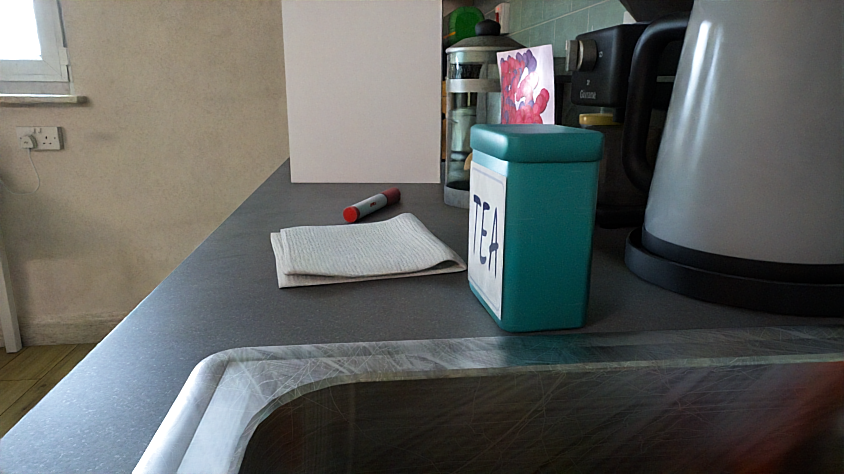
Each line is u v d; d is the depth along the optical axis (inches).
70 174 89.38
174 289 16.52
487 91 26.12
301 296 15.97
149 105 88.13
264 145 91.23
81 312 94.65
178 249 93.78
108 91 87.10
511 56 22.63
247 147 91.04
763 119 14.65
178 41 86.41
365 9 32.72
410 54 33.28
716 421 12.36
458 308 15.12
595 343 12.81
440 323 14.15
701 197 15.78
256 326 13.96
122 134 88.74
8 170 88.36
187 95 88.33
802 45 14.14
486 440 11.90
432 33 33.00
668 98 22.37
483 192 14.53
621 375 11.96
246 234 22.70
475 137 14.88
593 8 43.87
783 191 14.62
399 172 34.92
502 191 13.01
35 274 92.46
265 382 11.14
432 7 32.67
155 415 10.20
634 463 12.34
